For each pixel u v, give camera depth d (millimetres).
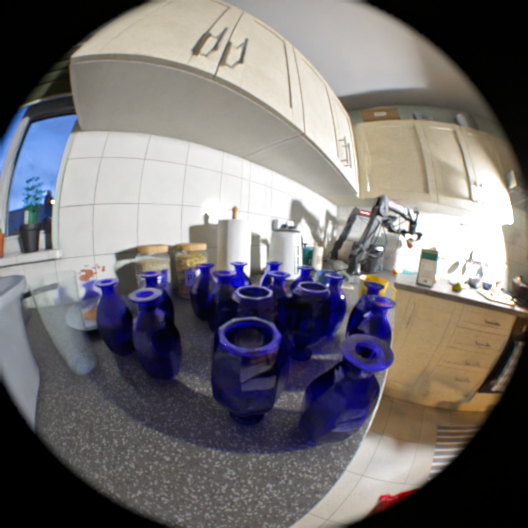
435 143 423
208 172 529
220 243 500
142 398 117
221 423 113
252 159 632
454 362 292
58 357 90
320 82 475
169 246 485
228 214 625
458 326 338
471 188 290
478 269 402
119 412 81
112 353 171
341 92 830
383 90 561
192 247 417
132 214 381
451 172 402
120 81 96
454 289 410
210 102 259
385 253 975
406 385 528
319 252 900
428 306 521
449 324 392
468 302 295
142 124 282
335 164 582
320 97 473
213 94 231
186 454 64
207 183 537
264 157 606
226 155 562
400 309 658
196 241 551
